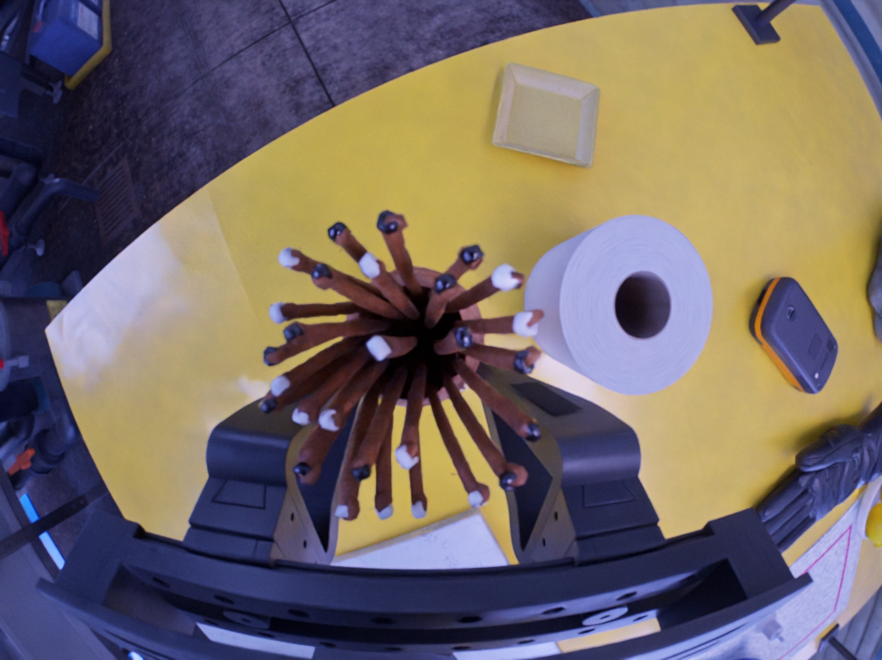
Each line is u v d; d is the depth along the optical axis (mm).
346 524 317
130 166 1021
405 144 294
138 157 1020
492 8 993
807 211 297
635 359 208
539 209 298
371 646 62
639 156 294
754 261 301
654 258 204
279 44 997
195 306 302
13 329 497
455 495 315
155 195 1032
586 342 207
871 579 347
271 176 295
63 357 306
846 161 291
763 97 287
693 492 317
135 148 1017
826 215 297
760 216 298
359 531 318
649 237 203
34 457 610
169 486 315
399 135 293
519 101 286
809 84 284
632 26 284
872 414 287
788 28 277
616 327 206
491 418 124
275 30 996
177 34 981
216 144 1023
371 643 60
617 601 54
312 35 997
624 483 70
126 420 310
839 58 277
